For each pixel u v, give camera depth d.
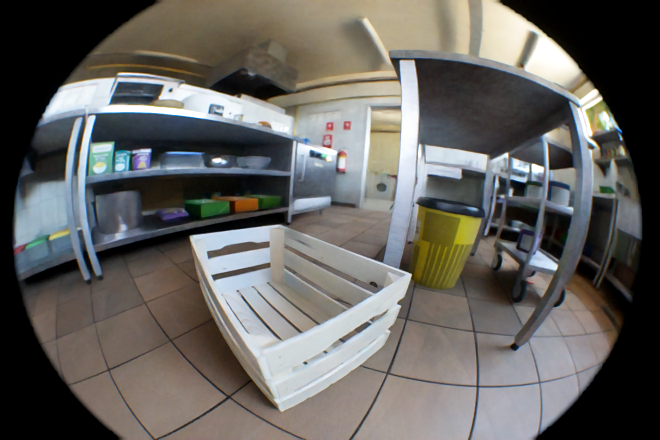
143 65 0.966
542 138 0.372
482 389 0.222
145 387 0.160
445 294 0.712
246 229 0.615
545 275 0.789
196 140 1.251
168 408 0.139
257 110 1.799
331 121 3.099
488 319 0.504
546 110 0.204
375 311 0.295
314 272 0.583
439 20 0.622
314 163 1.879
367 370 0.361
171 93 0.657
